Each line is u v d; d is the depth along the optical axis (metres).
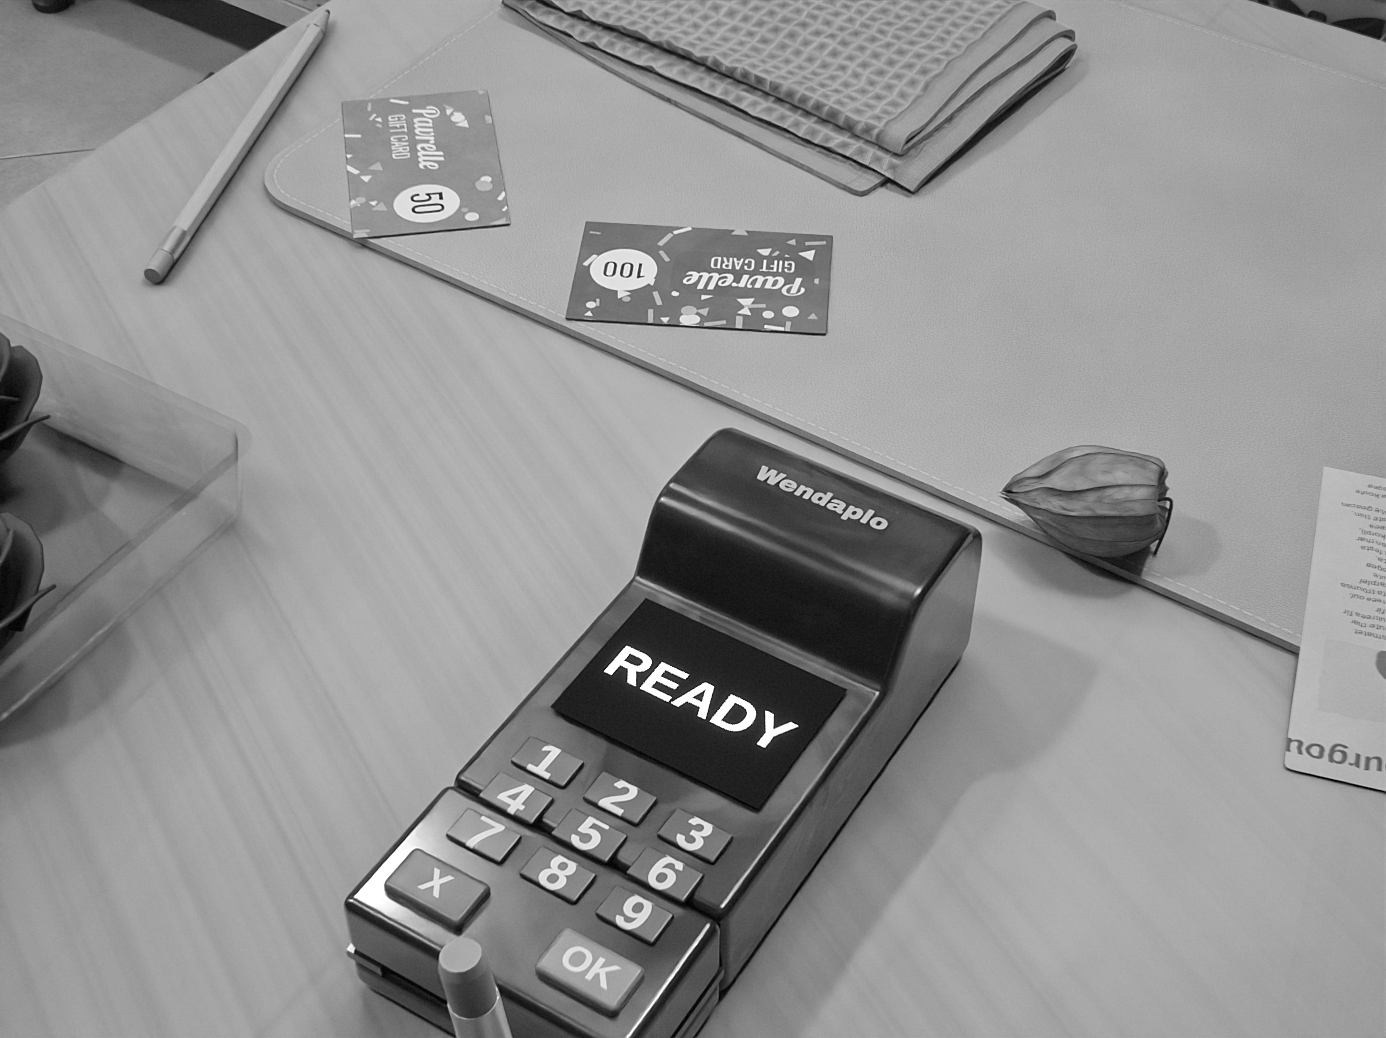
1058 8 0.808
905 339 0.658
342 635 0.567
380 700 0.550
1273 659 0.564
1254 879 0.511
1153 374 0.646
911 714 0.534
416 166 0.722
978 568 0.538
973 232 0.700
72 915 0.499
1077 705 0.551
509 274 0.680
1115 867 0.513
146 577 0.582
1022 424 0.628
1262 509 0.602
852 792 0.512
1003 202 0.713
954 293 0.675
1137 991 0.487
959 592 0.530
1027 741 0.542
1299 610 0.573
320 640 0.565
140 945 0.493
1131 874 0.511
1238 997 0.486
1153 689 0.556
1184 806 0.527
